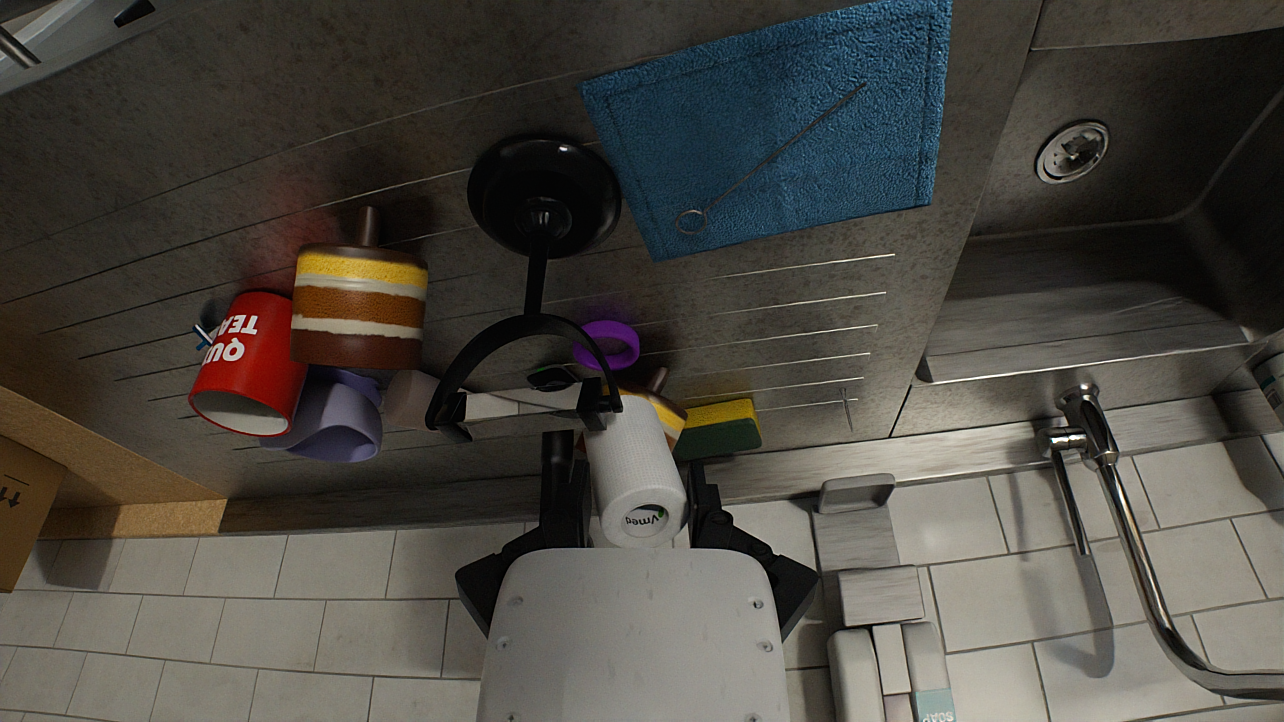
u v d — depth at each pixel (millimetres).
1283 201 471
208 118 287
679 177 341
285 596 751
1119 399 614
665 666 158
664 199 356
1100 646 524
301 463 718
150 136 292
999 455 640
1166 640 444
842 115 303
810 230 382
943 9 247
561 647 166
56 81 255
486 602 205
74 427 622
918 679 478
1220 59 431
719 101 296
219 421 415
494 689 154
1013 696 523
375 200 349
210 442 660
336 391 503
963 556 607
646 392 491
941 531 627
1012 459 634
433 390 510
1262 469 564
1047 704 511
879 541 626
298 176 329
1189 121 490
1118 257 602
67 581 845
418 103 293
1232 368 555
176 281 403
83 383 530
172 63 256
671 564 202
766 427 648
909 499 654
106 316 433
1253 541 530
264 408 443
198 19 238
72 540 891
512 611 181
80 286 398
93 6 546
